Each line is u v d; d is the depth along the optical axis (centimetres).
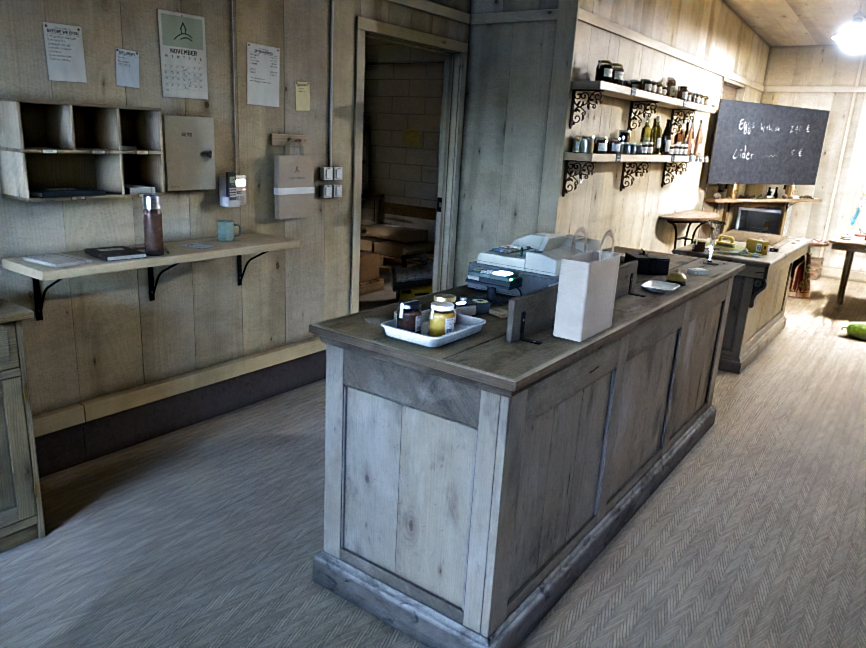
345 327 207.7
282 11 348.5
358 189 418.5
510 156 479.4
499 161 485.3
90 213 289.7
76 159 279.6
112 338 309.3
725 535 276.3
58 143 264.6
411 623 210.0
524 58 459.4
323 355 421.0
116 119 270.8
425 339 191.7
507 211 489.0
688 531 277.8
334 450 219.8
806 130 785.5
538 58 453.6
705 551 264.6
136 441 326.5
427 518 203.0
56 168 274.0
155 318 325.0
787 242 559.7
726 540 272.8
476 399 182.6
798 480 326.2
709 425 379.0
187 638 205.9
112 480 293.3
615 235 566.0
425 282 622.1
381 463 210.0
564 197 473.5
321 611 220.4
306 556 248.3
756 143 748.5
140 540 252.5
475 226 507.3
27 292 275.5
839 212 855.5
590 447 238.2
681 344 305.1
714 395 433.2
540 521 214.6
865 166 830.5
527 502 203.1
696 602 234.5
